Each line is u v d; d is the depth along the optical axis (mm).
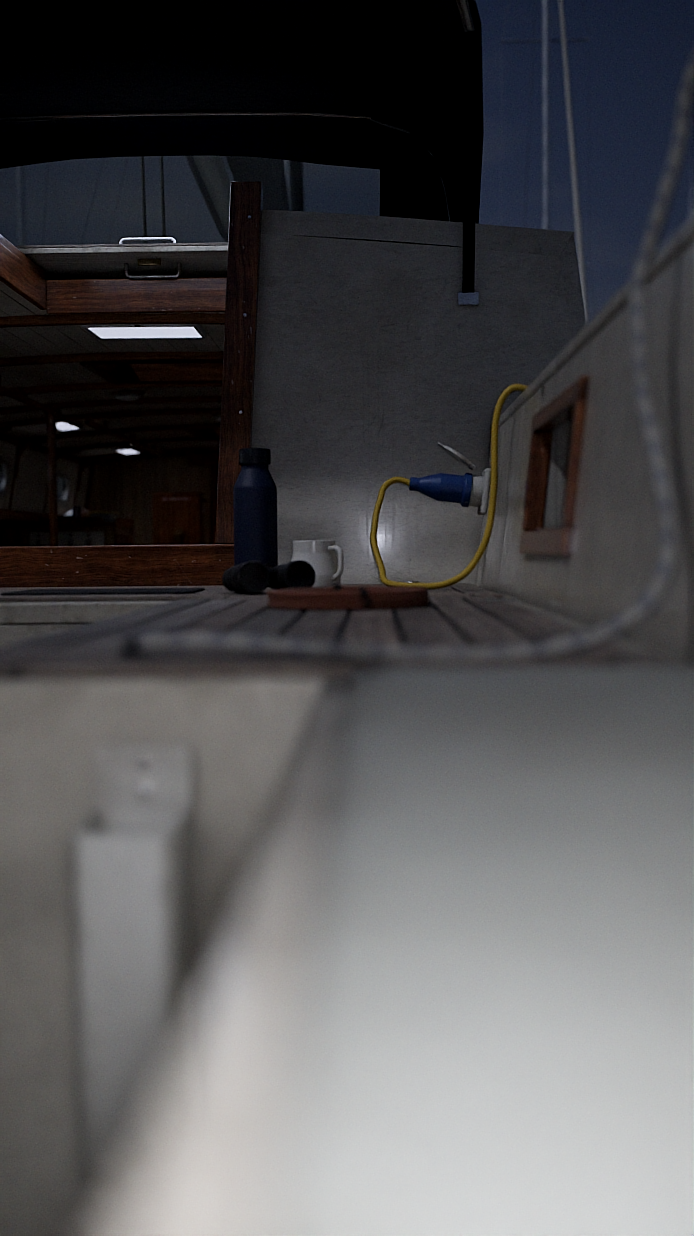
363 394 2609
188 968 762
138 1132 724
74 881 721
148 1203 156
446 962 227
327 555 2279
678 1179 149
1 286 3125
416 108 3083
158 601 1995
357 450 2616
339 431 2614
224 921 792
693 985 214
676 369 970
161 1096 722
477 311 2594
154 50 2893
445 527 2622
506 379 2601
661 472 864
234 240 2556
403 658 807
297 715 783
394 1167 152
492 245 2585
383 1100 171
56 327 3705
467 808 361
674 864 296
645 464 1051
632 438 1117
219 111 3314
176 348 4115
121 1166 725
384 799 375
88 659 846
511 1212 142
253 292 2561
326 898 270
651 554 997
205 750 786
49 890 793
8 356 4176
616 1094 172
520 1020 199
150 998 719
